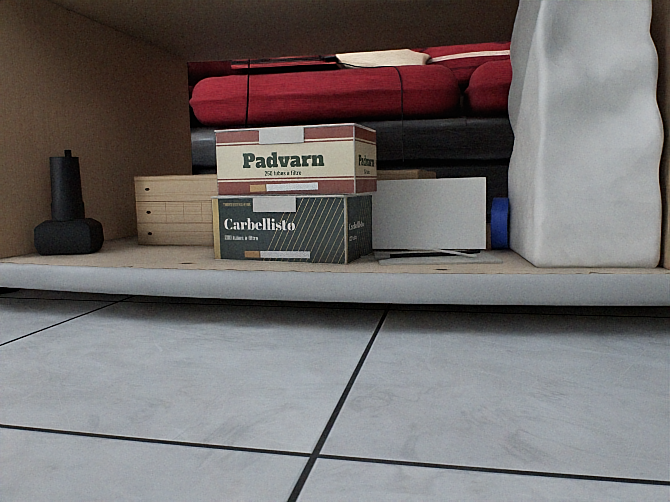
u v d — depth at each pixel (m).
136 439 0.297
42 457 0.277
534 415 0.318
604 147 0.486
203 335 0.500
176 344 0.473
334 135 0.537
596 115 0.496
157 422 0.318
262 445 0.288
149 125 0.942
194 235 0.731
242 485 0.250
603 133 0.490
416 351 0.442
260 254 0.574
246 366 0.413
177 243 0.739
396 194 0.642
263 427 0.309
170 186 0.730
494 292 0.470
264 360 0.427
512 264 0.525
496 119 1.399
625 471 0.254
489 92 1.378
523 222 0.560
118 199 0.859
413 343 0.464
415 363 0.413
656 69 0.466
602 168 0.487
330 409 0.332
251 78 1.508
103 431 0.307
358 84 1.435
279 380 0.383
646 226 0.483
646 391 0.349
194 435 0.301
